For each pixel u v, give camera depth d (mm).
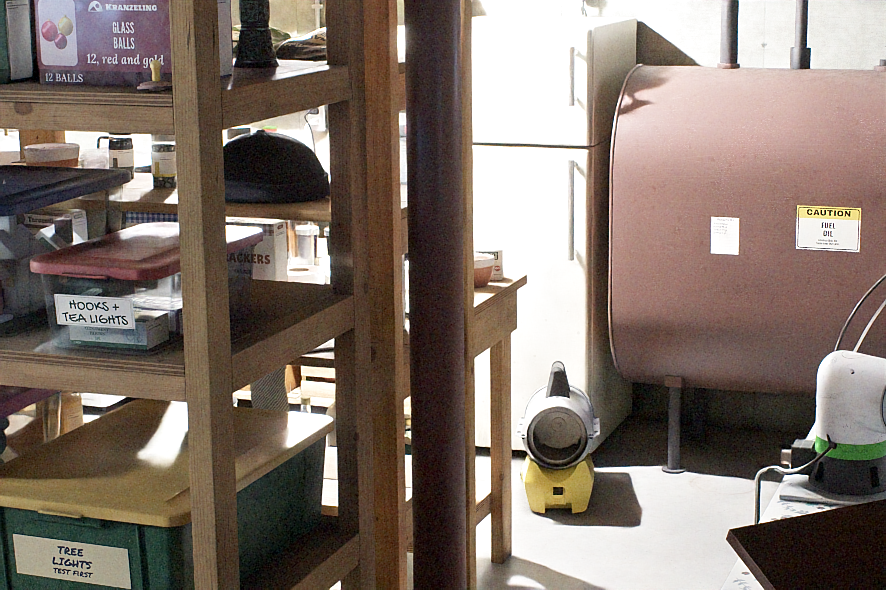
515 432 6172
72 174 2716
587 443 5530
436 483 2872
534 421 5563
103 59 2374
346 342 2784
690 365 5900
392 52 2873
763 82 5750
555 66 5851
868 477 3283
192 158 2268
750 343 5759
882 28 6085
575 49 5794
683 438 6444
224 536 2395
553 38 5834
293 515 2778
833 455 3293
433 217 2779
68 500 2472
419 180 2773
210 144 2286
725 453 6259
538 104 5899
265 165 3083
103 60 2375
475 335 4790
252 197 3084
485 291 4890
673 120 5741
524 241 6016
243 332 2518
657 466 6120
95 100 2301
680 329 5823
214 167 2300
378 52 2870
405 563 3078
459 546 2911
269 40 2657
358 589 2868
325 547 2781
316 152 6942
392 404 2992
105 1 2355
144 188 3284
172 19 2237
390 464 3017
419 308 2819
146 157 5131
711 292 5753
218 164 2310
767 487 5882
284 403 3098
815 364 5722
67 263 2376
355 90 2716
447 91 2742
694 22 6311
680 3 6315
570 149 5897
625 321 5883
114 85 2376
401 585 3067
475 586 3447
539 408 5576
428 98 2739
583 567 5178
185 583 2460
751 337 5746
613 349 5954
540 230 5987
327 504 3124
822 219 5576
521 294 6059
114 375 2381
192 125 2258
